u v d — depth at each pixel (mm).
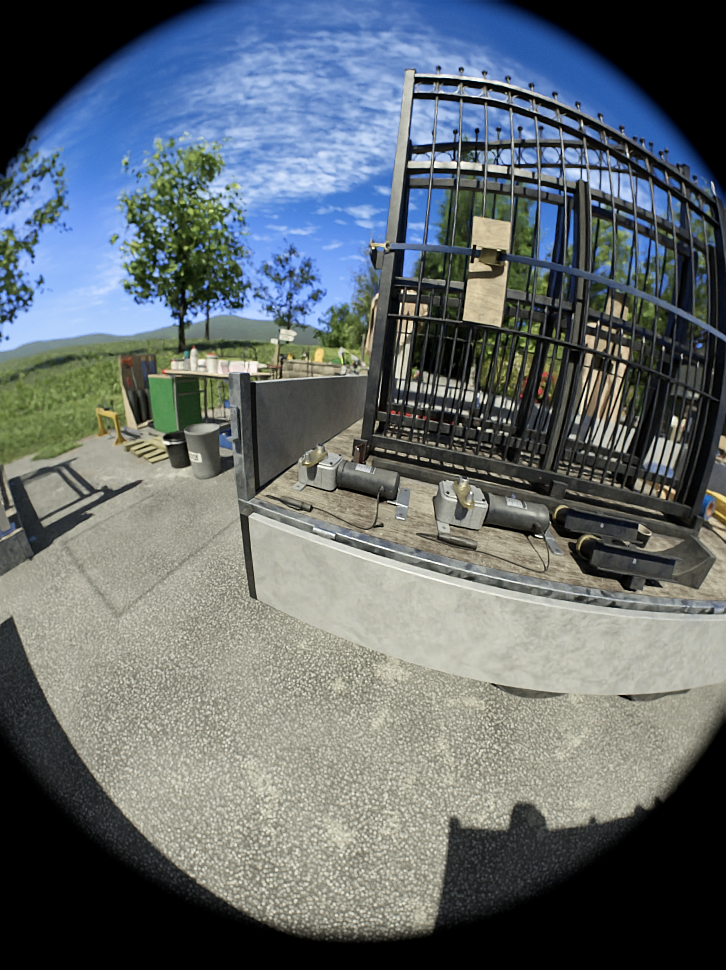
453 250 759
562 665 427
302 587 606
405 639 545
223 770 425
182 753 428
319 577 575
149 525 1275
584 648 399
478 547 559
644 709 459
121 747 367
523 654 453
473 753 514
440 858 268
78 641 575
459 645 500
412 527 617
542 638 428
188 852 209
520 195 778
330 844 308
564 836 226
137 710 481
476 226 719
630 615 349
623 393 680
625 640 359
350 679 737
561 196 703
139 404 2941
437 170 777
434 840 312
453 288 869
